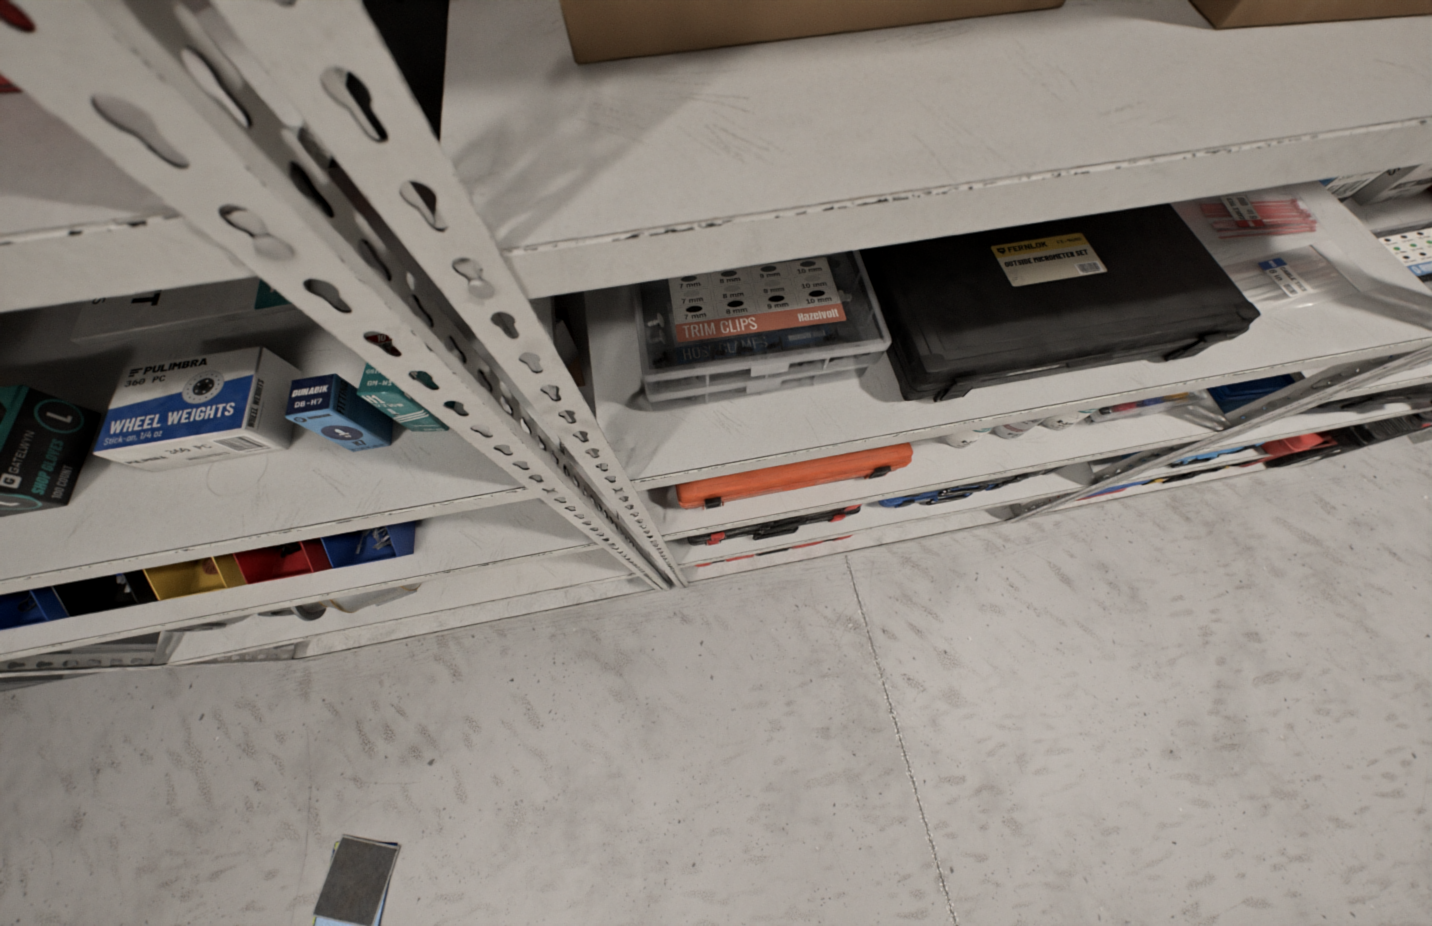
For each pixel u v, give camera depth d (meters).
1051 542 1.604
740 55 0.281
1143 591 1.538
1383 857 1.262
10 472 0.453
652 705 1.417
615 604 1.533
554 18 0.298
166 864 1.274
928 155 0.245
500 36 0.291
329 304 0.223
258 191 0.171
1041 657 1.462
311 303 0.221
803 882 1.250
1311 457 1.523
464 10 0.303
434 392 0.303
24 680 1.251
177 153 0.191
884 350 0.608
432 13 0.612
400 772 1.354
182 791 1.340
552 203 0.232
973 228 0.261
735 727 1.393
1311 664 1.449
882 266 0.575
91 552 0.472
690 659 1.467
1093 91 0.265
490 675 1.453
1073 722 1.392
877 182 0.237
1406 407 1.083
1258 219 0.669
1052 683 1.433
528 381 0.312
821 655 1.469
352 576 0.761
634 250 0.231
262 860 1.276
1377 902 1.226
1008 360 0.522
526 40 0.289
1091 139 0.249
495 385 0.352
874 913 1.224
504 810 1.317
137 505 0.491
